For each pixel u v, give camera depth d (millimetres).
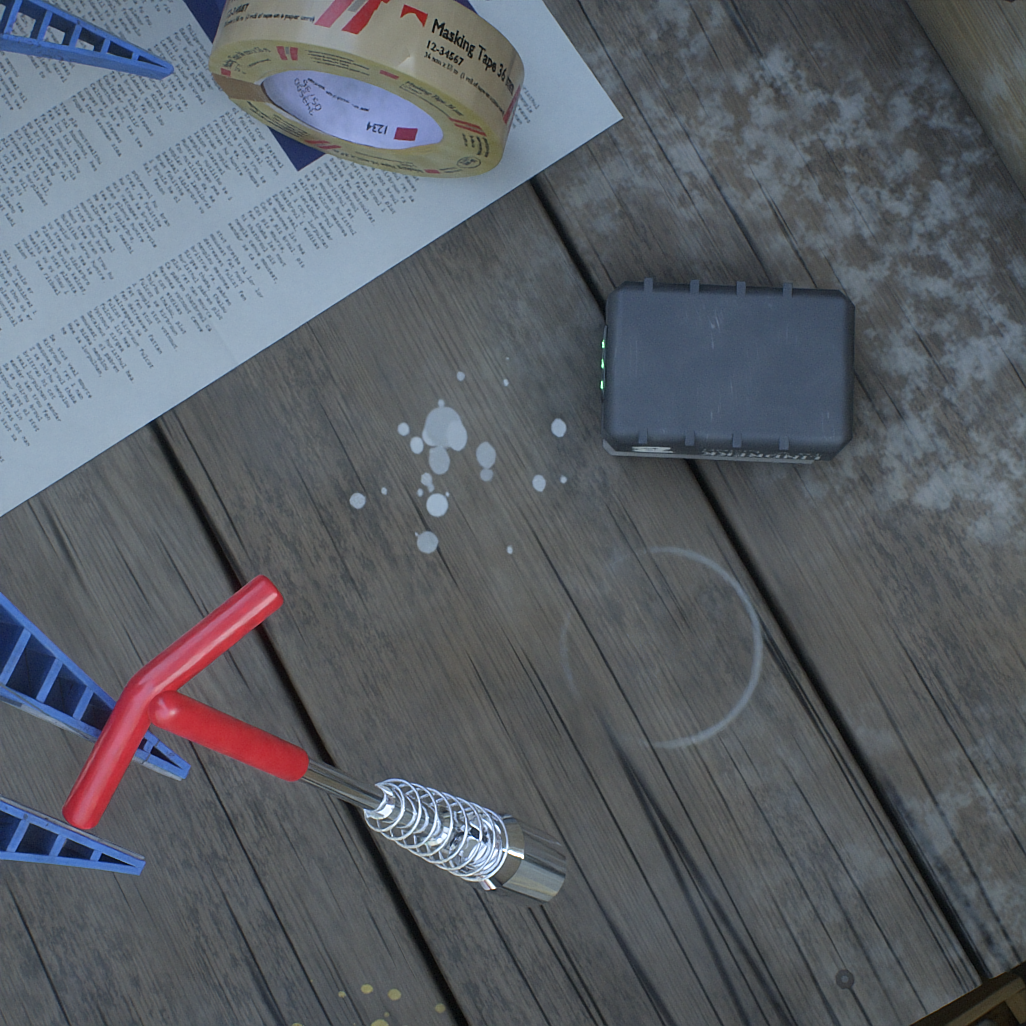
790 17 867
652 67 863
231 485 832
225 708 816
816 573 826
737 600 824
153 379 839
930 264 849
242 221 851
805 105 861
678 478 833
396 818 587
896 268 848
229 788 811
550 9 868
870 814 809
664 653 820
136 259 848
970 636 821
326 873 805
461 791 811
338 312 845
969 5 809
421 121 821
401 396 839
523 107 860
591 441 836
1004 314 845
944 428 836
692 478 834
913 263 849
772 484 832
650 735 815
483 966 799
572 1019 795
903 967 799
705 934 801
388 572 826
